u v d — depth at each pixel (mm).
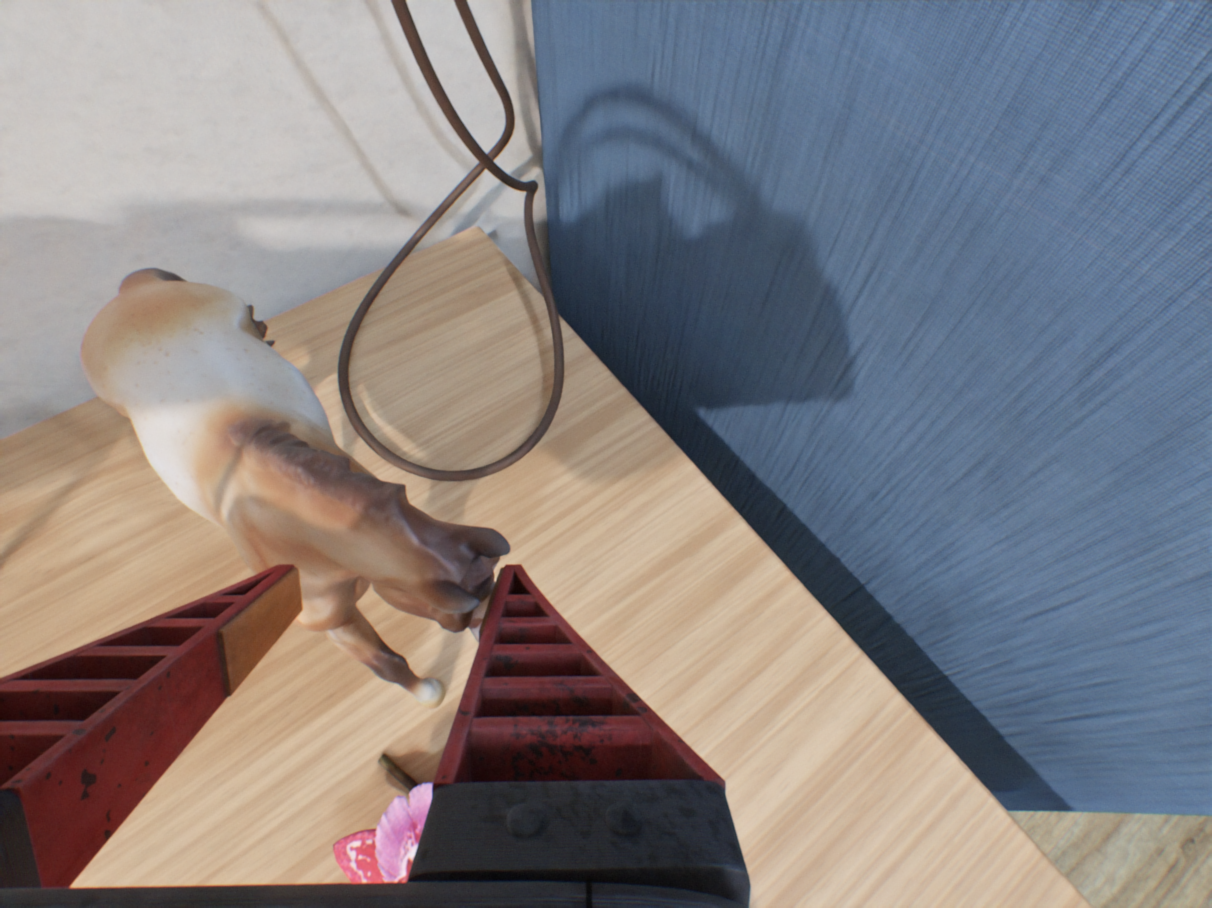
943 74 174
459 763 79
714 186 281
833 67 202
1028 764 303
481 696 96
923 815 225
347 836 199
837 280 249
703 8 236
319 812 224
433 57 324
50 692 94
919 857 219
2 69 232
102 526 281
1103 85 146
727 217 285
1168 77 136
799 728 240
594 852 66
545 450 303
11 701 94
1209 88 132
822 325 269
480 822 70
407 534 119
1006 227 182
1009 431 217
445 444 305
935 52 173
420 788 202
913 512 283
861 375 265
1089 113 151
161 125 274
